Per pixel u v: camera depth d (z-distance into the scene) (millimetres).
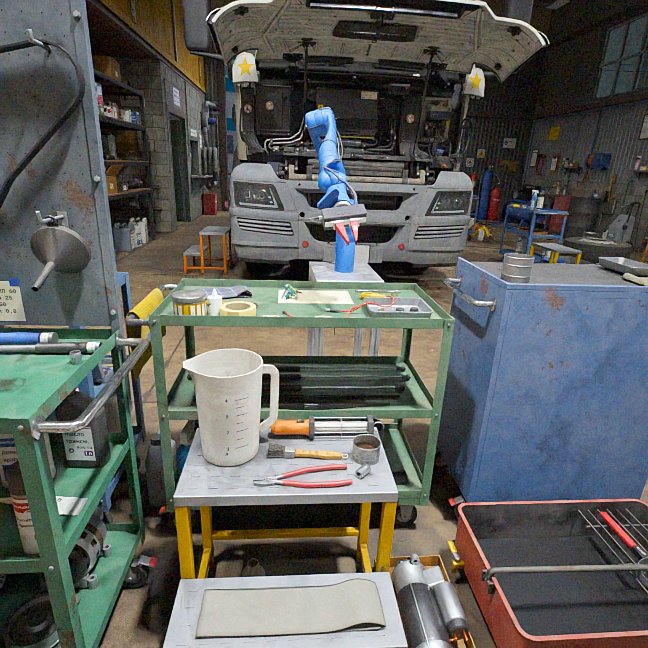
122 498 1779
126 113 6348
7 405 861
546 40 3247
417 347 3425
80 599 1184
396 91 4188
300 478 1149
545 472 1616
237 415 1126
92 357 1026
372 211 4362
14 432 774
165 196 8131
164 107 7728
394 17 3238
